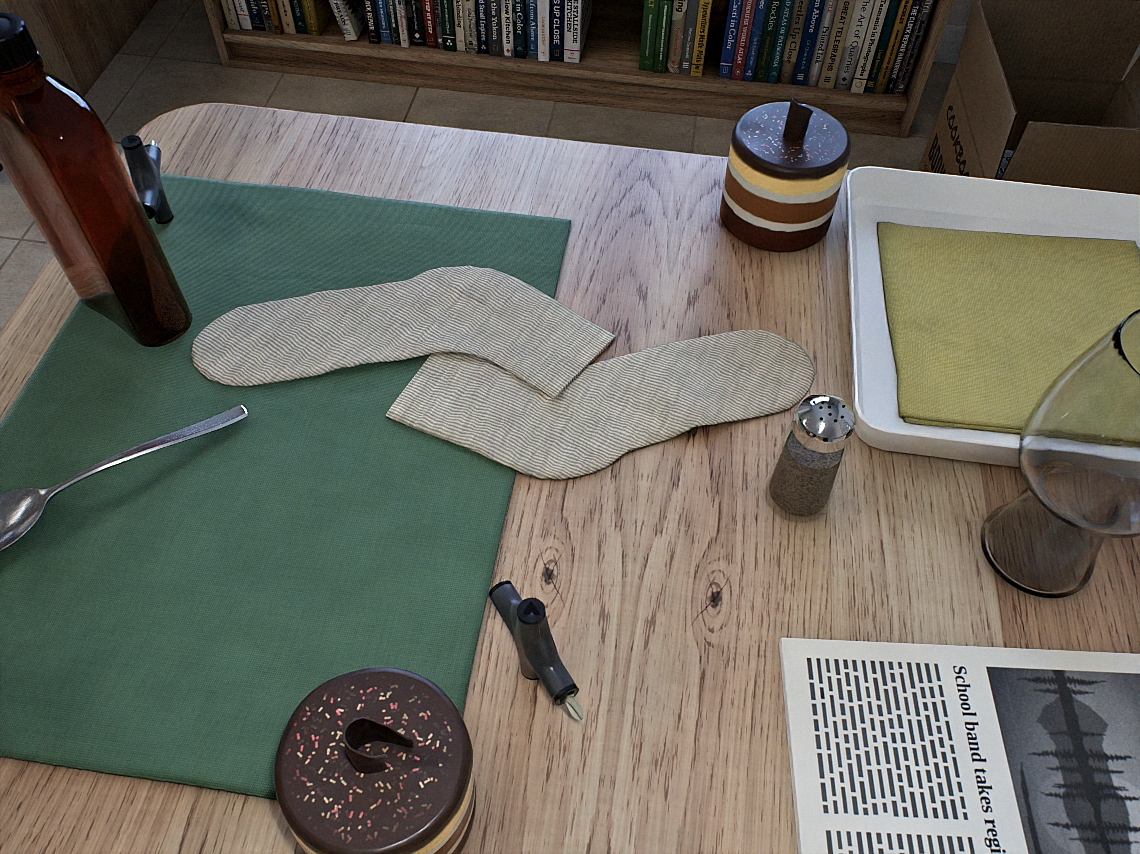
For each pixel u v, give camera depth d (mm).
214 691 517
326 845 399
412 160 793
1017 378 657
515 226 742
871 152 2027
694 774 498
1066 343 677
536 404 635
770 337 679
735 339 677
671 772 499
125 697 513
